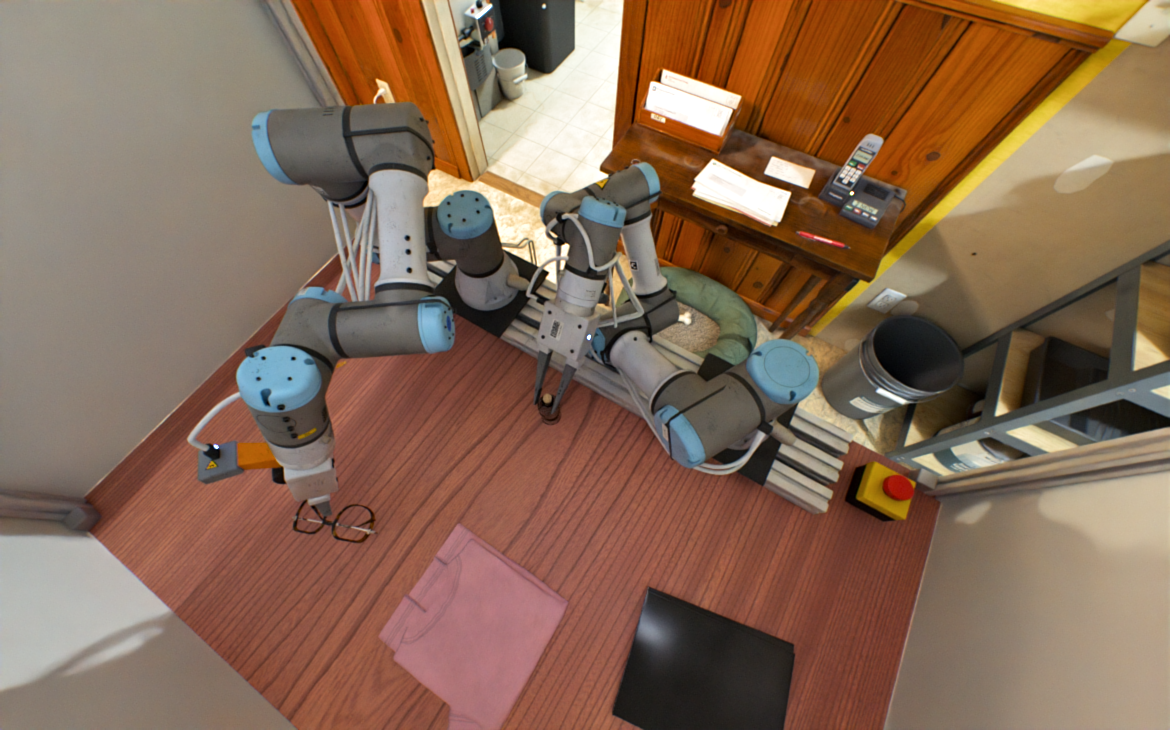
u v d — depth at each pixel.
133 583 0.669
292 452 0.438
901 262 1.364
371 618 0.658
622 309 0.723
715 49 1.138
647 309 0.719
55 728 0.418
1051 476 0.544
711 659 0.615
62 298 0.591
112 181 0.578
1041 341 1.302
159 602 0.665
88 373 0.659
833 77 1.051
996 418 1.191
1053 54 0.835
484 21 1.913
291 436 0.410
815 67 1.054
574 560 0.688
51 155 0.520
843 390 1.603
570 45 2.646
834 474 0.700
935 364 1.488
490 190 2.226
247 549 0.701
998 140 0.984
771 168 1.202
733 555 0.688
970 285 1.306
